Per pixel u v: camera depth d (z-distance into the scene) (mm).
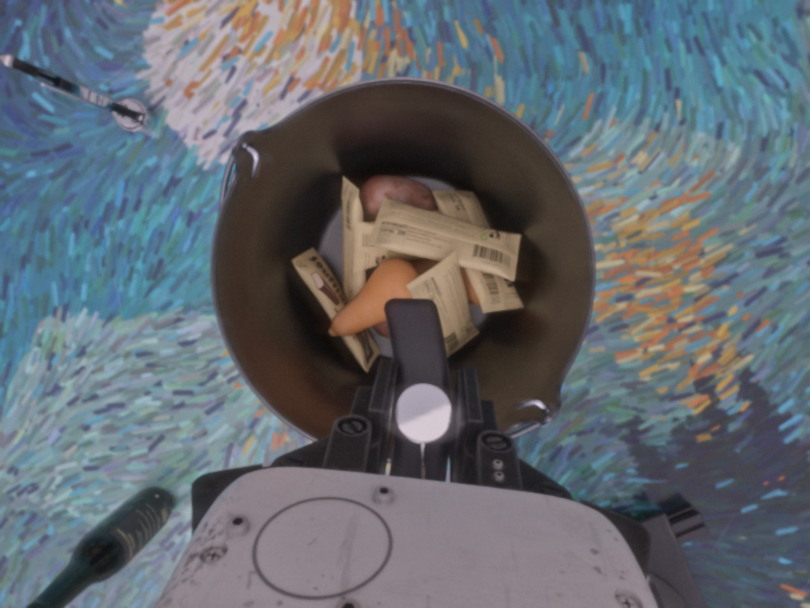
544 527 115
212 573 96
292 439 692
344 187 579
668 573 656
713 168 632
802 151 626
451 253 524
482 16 622
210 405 691
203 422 694
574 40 621
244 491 119
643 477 680
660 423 671
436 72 631
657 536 651
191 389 689
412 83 417
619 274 651
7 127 658
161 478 705
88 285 678
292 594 92
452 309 566
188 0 632
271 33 633
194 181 657
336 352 617
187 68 642
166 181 659
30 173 664
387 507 116
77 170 661
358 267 571
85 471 708
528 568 102
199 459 700
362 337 622
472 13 622
